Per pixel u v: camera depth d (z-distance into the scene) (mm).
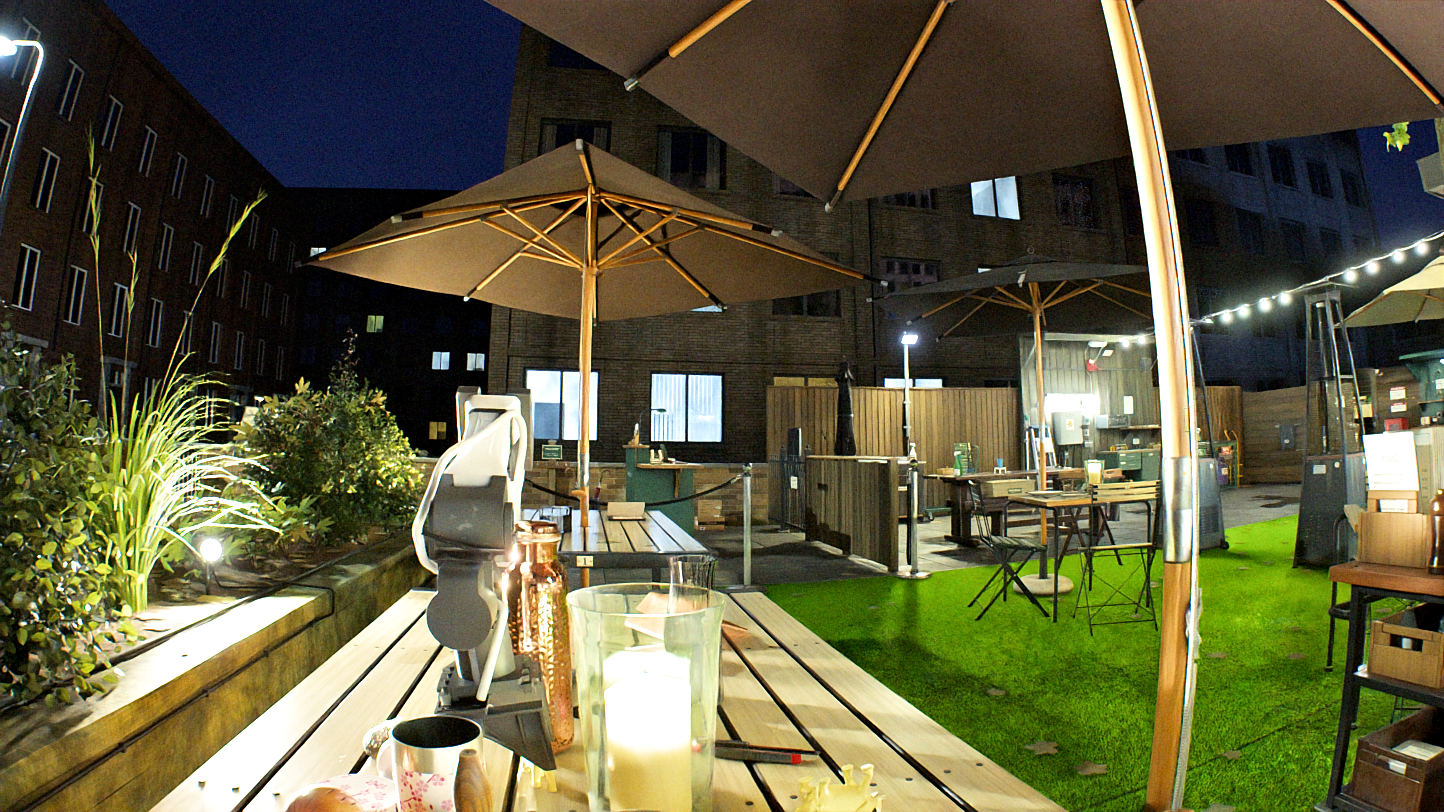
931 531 8676
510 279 3745
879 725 795
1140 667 2837
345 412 2747
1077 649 3224
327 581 1861
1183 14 1405
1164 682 811
